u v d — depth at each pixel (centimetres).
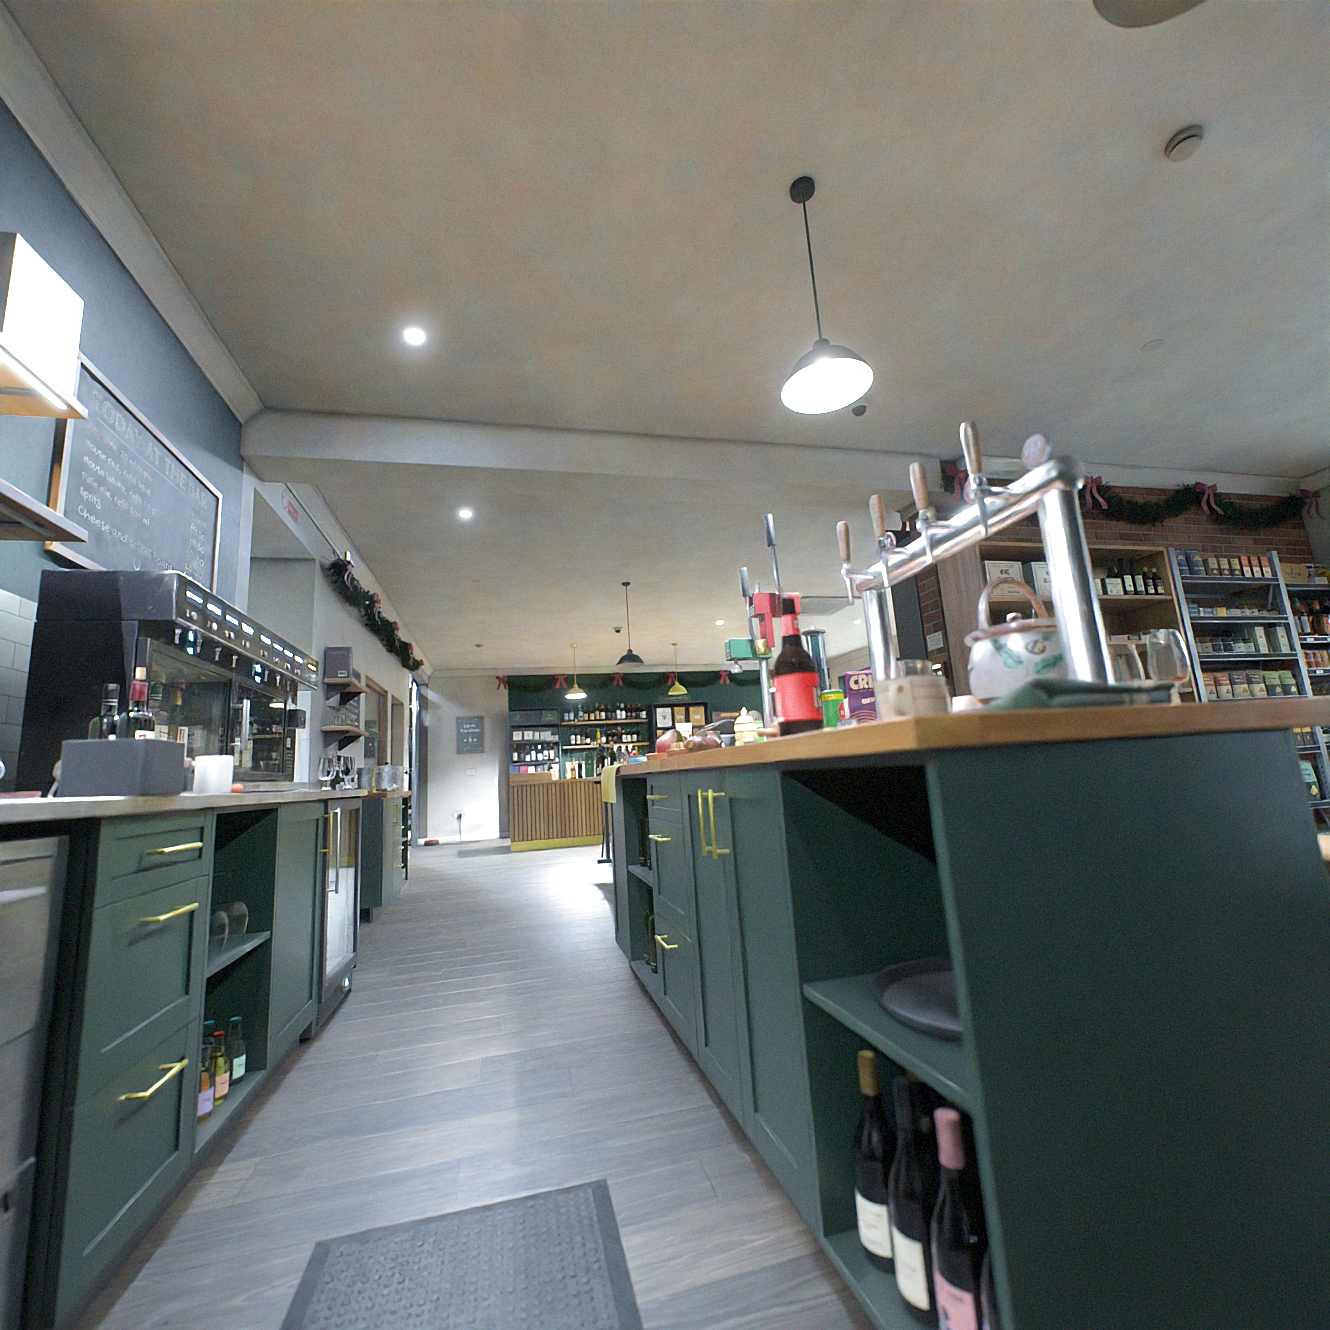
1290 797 87.0
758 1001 132.1
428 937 384.4
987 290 279.7
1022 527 443.8
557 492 389.7
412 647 771.1
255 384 311.7
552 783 876.5
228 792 158.7
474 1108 176.6
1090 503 435.4
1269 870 83.7
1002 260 263.2
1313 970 82.3
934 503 423.2
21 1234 96.3
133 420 229.4
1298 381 367.3
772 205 230.6
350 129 195.0
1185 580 417.7
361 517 469.2
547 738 1085.4
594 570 621.5
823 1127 107.8
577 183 217.4
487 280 256.6
